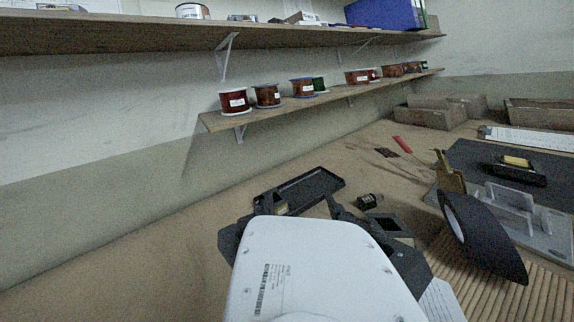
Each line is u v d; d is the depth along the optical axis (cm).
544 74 80.4
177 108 49.3
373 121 97.2
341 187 46.6
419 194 41.4
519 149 53.9
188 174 48.8
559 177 41.0
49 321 26.2
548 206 34.2
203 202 48.4
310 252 9.2
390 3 74.3
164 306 26.2
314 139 73.8
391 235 29.9
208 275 29.7
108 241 39.3
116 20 25.1
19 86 35.4
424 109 80.2
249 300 7.0
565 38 74.6
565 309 20.8
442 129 74.3
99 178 39.7
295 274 7.9
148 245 37.0
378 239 11.8
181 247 35.6
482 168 47.4
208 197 50.7
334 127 80.8
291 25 42.0
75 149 38.4
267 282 7.7
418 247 29.9
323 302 6.6
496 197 36.3
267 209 16.3
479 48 95.8
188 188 48.4
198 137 51.2
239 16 43.8
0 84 34.3
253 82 62.3
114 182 40.9
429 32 94.1
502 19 87.5
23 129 35.1
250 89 61.4
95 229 38.5
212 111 52.9
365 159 59.6
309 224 12.1
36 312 27.6
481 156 52.8
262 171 60.1
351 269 8.1
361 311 6.3
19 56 35.9
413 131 77.4
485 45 93.8
